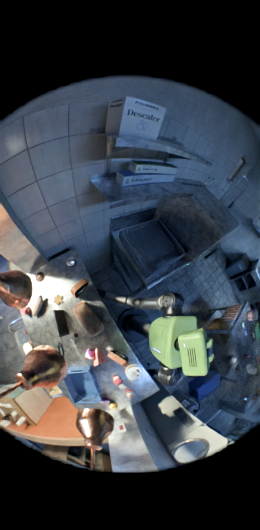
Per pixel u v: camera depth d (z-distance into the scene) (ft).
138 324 4.201
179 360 1.453
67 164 1.270
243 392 2.648
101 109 0.487
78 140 0.940
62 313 2.368
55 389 1.976
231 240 7.626
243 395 2.382
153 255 3.685
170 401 2.315
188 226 3.058
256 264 5.416
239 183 4.322
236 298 7.334
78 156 1.232
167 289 6.589
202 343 0.958
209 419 2.930
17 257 1.894
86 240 3.564
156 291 6.443
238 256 7.542
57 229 2.485
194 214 2.666
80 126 0.699
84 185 1.871
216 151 1.740
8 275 1.000
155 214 4.023
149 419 1.762
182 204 2.823
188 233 3.187
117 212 3.171
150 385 2.101
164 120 0.857
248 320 3.450
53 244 2.824
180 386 4.555
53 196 1.687
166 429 1.141
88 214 2.668
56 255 3.290
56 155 1.003
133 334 5.044
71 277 2.779
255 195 3.736
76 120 0.560
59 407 2.295
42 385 0.660
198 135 1.203
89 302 2.650
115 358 1.976
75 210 2.328
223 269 8.063
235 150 1.499
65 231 2.711
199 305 6.559
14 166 0.679
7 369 3.051
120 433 0.859
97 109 0.469
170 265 3.686
